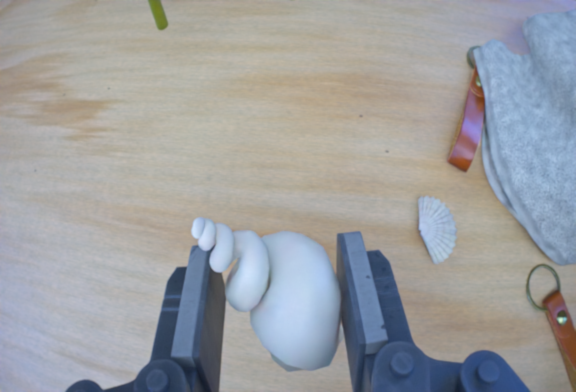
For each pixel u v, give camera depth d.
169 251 0.287
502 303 0.257
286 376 0.254
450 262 0.271
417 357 0.075
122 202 0.303
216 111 0.323
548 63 0.266
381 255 0.107
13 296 0.281
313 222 0.288
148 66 0.345
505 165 0.266
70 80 0.350
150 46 0.353
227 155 0.310
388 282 0.099
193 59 0.343
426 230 0.270
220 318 0.109
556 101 0.262
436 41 0.334
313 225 0.287
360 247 0.104
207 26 0.355
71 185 0.311
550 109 0.268
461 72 0.322
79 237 0.295
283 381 0.253
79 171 0.315
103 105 0.335
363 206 0.289
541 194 0.242
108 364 0.261
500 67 0.292
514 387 0.065
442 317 0.259
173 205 0.299
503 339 0.248
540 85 0.285
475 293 0.262
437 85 0.319
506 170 0.265
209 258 0.105
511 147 0.264
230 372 0.257
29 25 0.387
